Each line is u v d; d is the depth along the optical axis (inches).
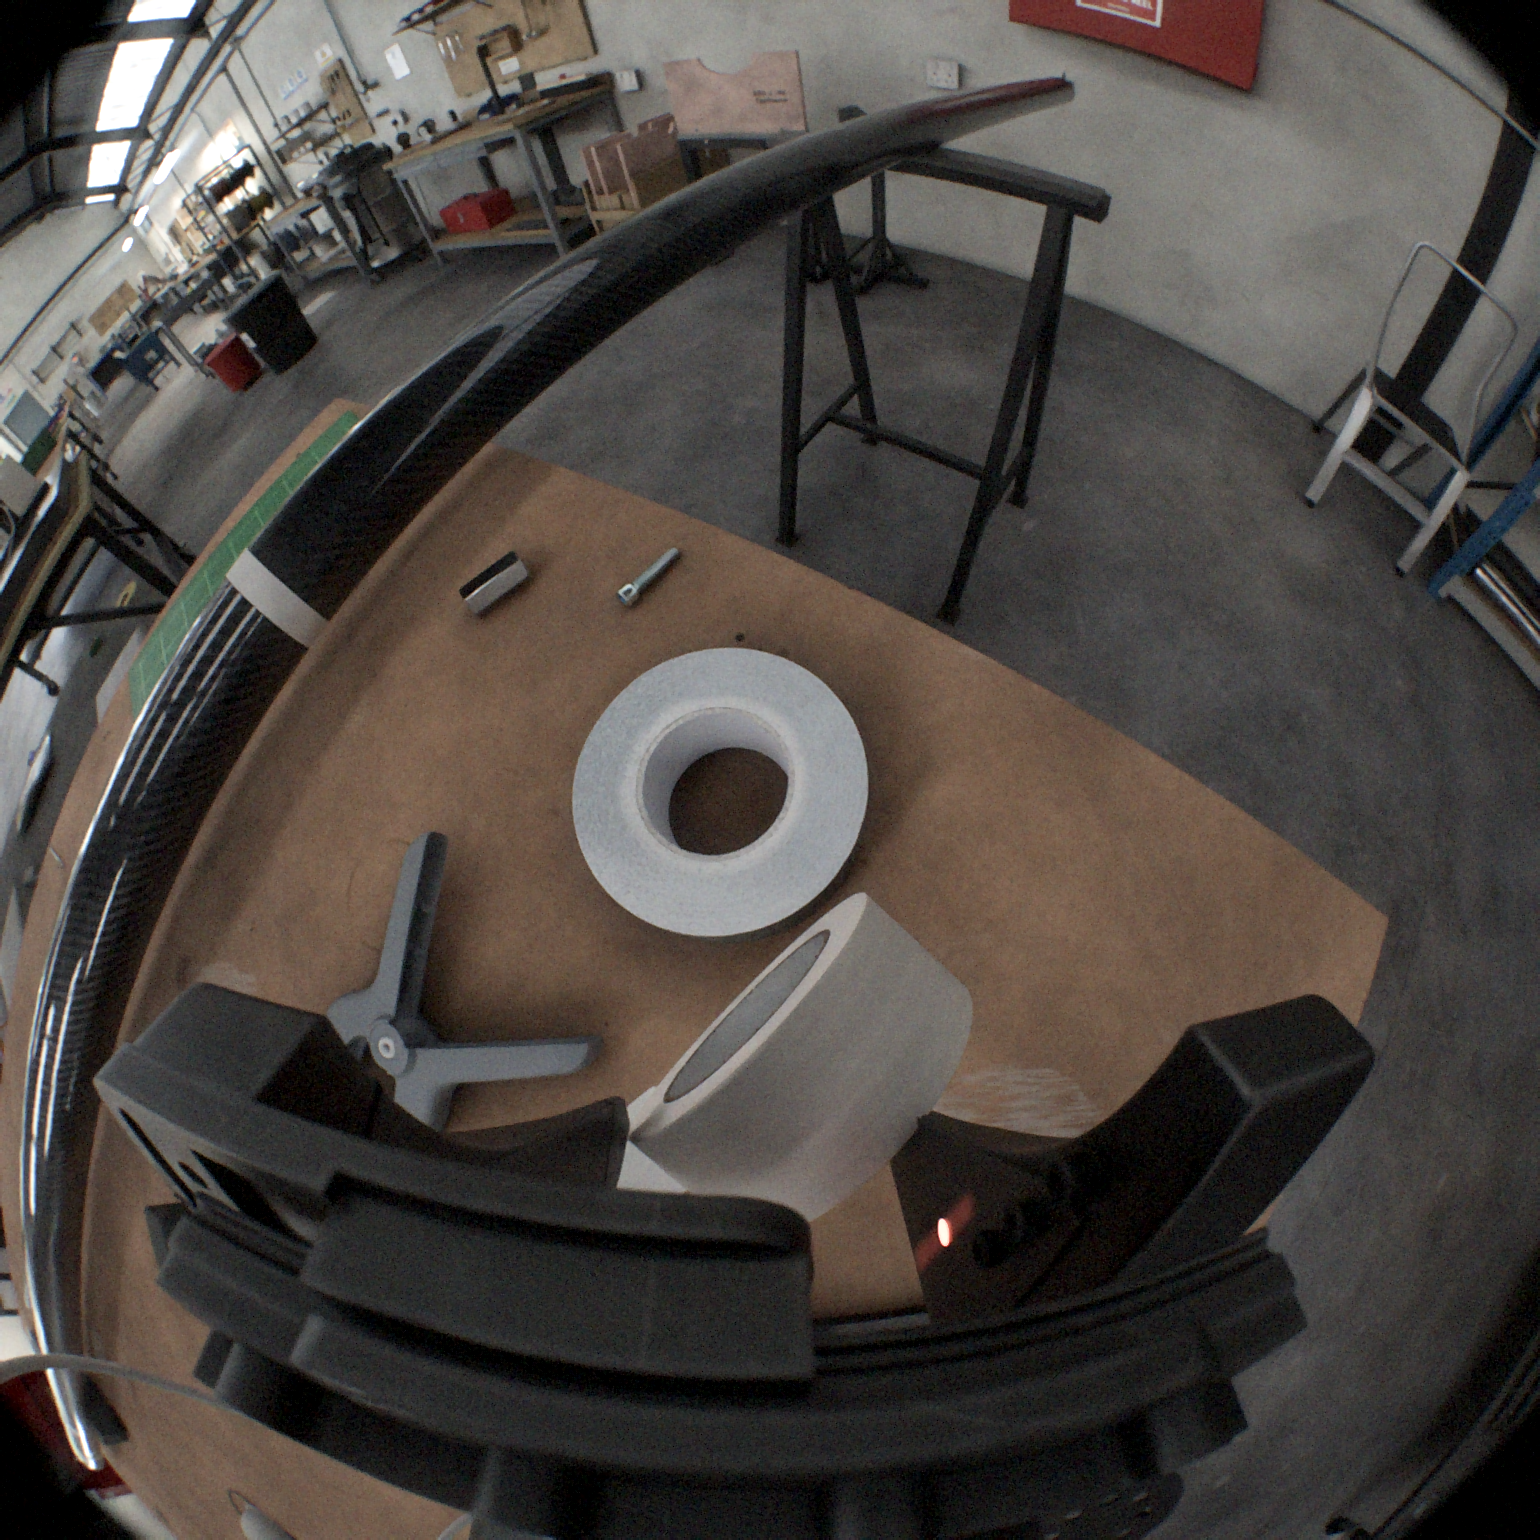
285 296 90.72
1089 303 73.13
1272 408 62.59
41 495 34.42
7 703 93.09
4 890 48.50
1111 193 53.50
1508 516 31.16
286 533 12.31
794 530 59.61
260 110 72.73
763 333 74.96
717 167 78.85
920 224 76.89
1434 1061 32.57
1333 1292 26.35
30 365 158.11
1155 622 52.87
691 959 12.53
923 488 61.20
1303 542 54.23
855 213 80.75
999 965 11.73
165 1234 7.87
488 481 18.54
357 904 13.82
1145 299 66.10
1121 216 56.01
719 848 13.28
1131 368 66.54
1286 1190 32.86
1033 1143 3.00
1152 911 11.60
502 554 17.13
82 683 58.82
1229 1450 20.69
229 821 15.37
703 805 13.65
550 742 14.67
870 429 51.53
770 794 13.56
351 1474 6.78
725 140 60.85
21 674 95.16
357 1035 11.34
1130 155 45.95
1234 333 60.37
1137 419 62.74
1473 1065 30.45
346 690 16.28
